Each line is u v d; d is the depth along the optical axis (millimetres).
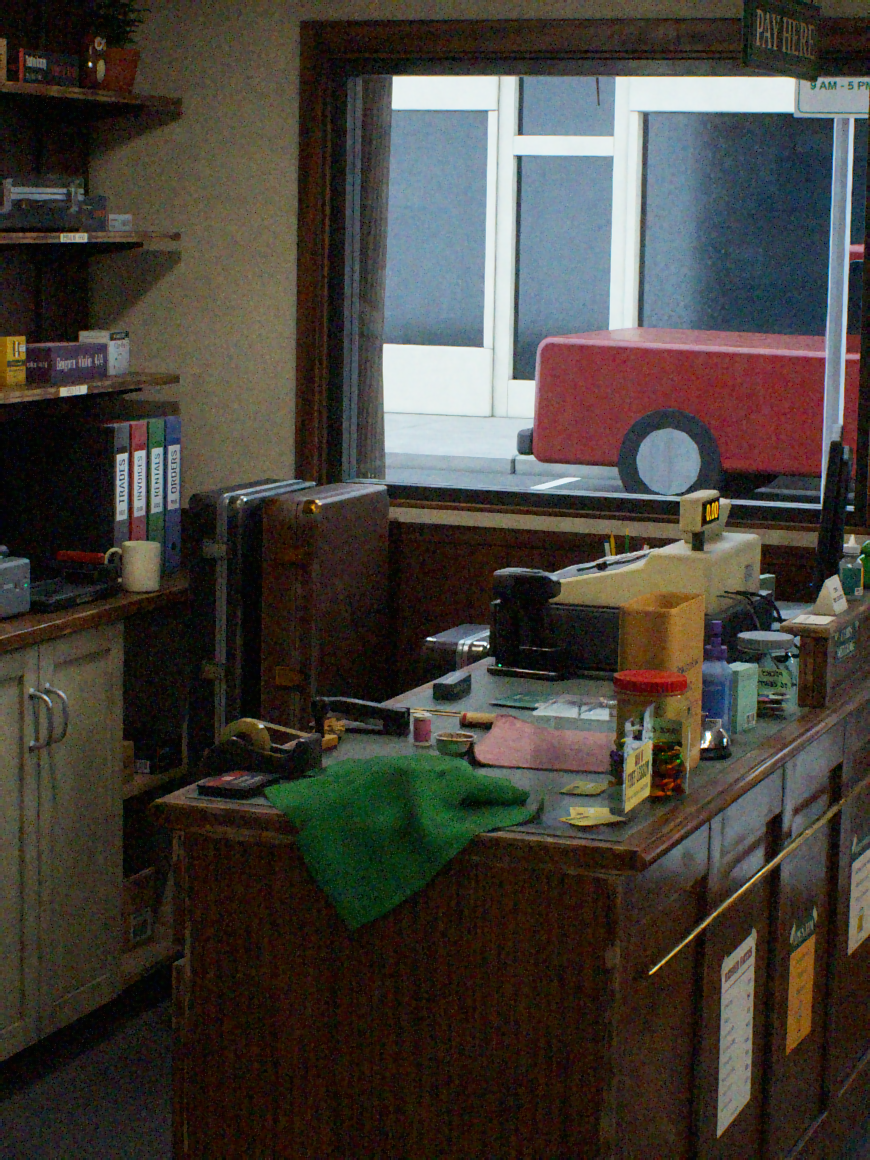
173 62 5924
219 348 5964
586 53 5598
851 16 5398
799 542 5560
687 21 5505
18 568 5196
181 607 5958
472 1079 3453
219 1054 3576
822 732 4213
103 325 6057
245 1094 3569
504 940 3415
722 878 3884
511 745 3947
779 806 4127
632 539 5682
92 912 5459
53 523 5668
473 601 5824
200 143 5923
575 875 3372
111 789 5485
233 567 5493
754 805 3979
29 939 5205
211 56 5891
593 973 3378
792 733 4106
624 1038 3417
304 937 3512
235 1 5856
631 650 3694
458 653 5412
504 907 3410
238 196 5906
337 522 5517
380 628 5773
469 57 5688
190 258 5964
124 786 5685
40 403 5871
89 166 6024
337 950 3498
